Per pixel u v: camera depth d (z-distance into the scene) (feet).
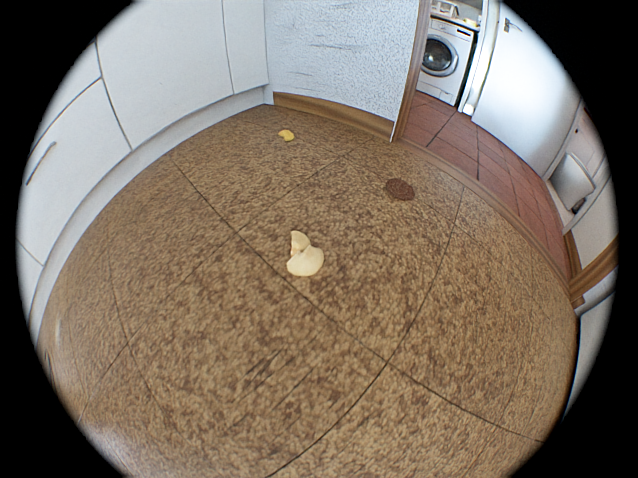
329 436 0.471
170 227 1.000
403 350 0.669
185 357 0.610
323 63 1.338
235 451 0.390
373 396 0.567
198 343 0.656
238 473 0.311
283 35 1.217
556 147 1.247
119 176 1.218
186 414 0.451
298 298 0.800
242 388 0.573
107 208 1.154
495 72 1.539
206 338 0.674
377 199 1.134
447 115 2.743
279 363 0.646
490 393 0.461
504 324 0.664
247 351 0.664
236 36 1.081
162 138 1.471
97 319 0.577
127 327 0.620
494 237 1.008
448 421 0.439
